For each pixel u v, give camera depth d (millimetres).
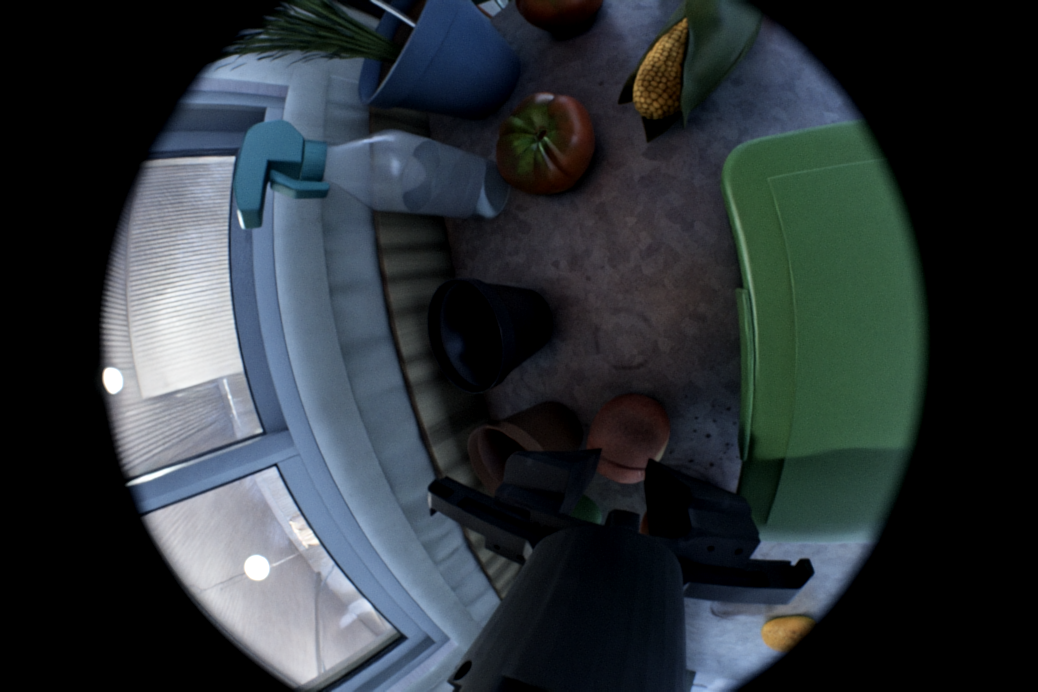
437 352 243
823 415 57
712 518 62
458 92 178
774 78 68
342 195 240
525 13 121
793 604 95
